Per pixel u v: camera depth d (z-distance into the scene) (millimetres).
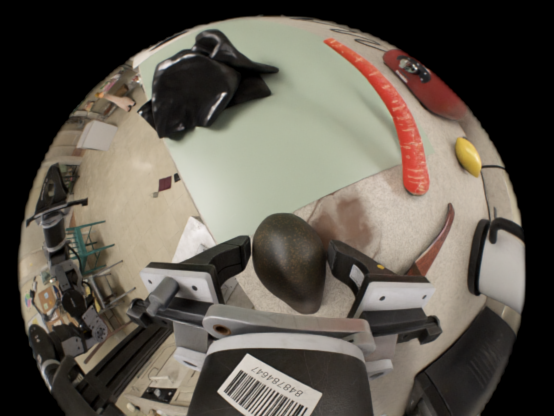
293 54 76
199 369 51
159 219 1085
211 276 62
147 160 922
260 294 191
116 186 996
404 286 52
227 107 117
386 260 166
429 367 210
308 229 109
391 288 51
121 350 197
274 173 148
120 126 739
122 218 1100
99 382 104
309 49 65
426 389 170
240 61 59
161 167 948
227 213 163
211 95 93
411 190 121
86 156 803
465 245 138
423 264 149
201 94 88
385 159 127
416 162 92
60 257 100
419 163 91
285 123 127
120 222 1114
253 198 157
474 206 110
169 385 648
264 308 196
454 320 184
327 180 145
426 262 147
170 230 1108
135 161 919
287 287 113
